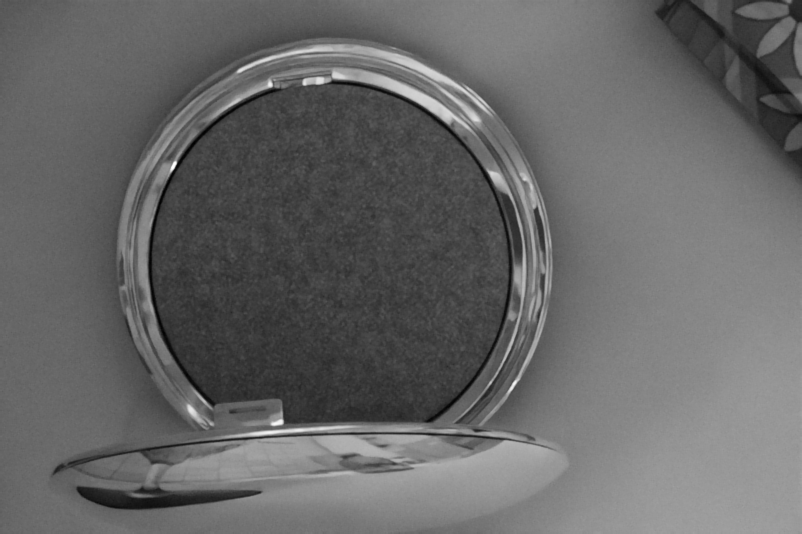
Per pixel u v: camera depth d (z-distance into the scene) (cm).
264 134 21.8
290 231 21.9
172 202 22.1
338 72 21.5
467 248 21.5
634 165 22.1
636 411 22.5
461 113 21.5
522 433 16.7
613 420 22.5
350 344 21.9
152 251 22.2
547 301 21.6
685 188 22.1
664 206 22.1
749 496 22.3
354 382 21.9
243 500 16.3
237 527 18.4
